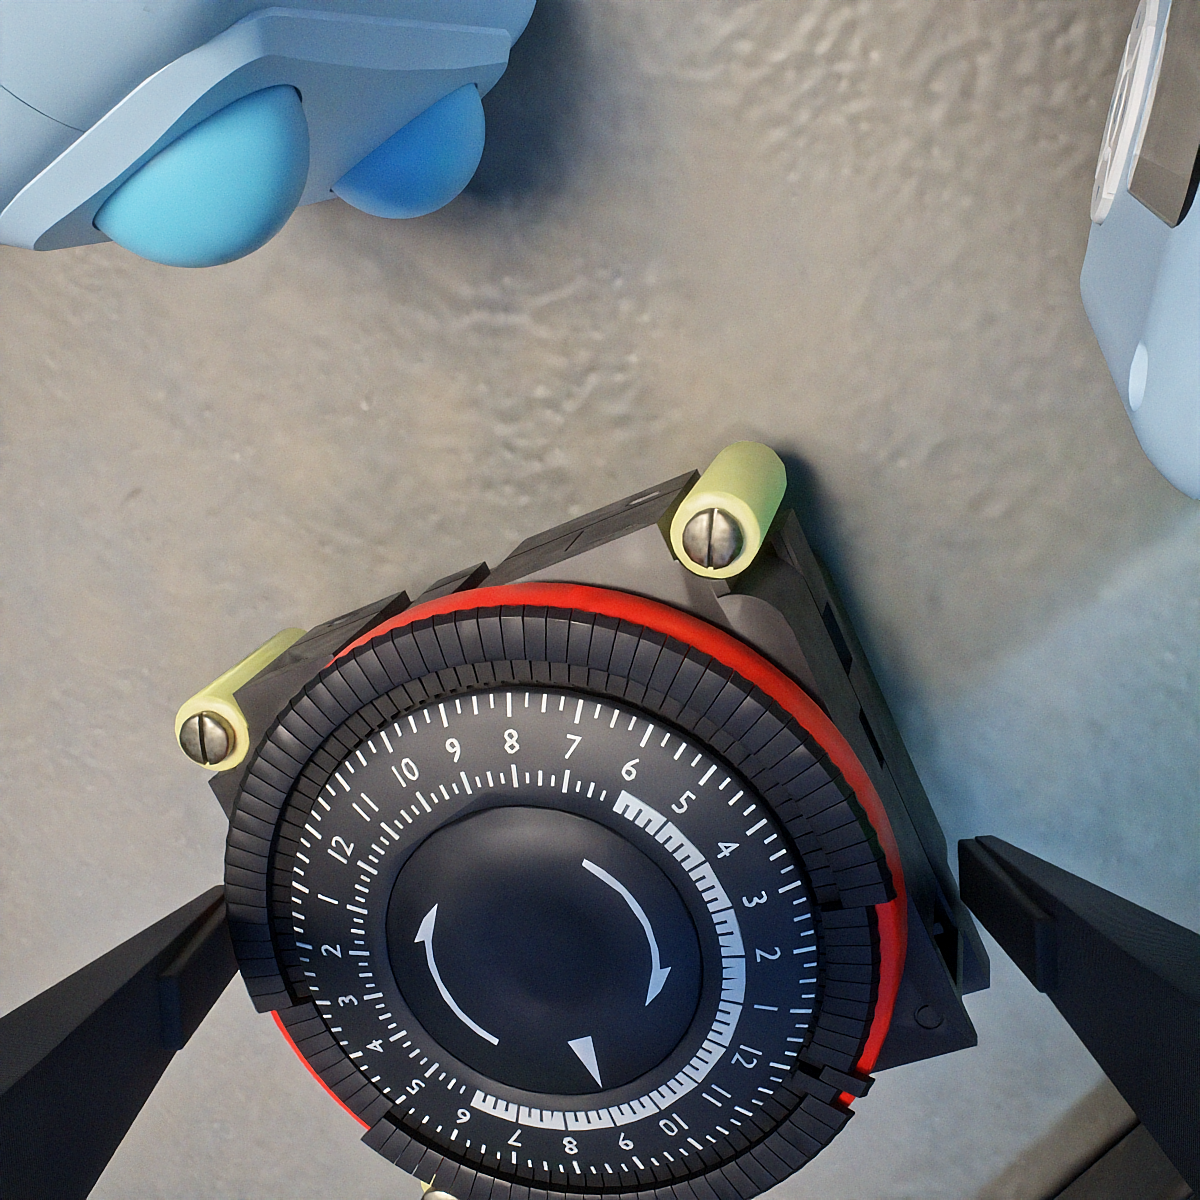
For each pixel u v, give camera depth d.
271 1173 0.234
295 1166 0.232
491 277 0.183
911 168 0.170
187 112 0.105
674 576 0.152
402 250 0.185
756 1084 0.154
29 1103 0.113
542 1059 0.157
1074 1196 0.197
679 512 0.150
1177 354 0.095
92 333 0.196
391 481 0.194
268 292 0.190
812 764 0.144
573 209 0.179
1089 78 0.163
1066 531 0.179
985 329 0.174
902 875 0.153
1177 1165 0.118
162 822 0.218
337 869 0.156
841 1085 0.154
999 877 0.161
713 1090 0.155
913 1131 0.208
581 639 0.145
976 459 0.178
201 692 0.170
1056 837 0.191
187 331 0.194
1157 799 0.187
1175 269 0.095
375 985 0.159
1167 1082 0.119
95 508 0.204
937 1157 0.209
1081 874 0.192
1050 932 0.147
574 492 0.190
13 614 0.212
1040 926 0.147
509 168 0.179
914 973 0.160
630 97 0.174
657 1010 0.153
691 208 0.176
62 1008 0.129
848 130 0.170
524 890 0.152
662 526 0.152
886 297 0.175
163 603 0.207
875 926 0.148
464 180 0.157
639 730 0.145
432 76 0.140
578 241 0.180
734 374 0.181
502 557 0.194
